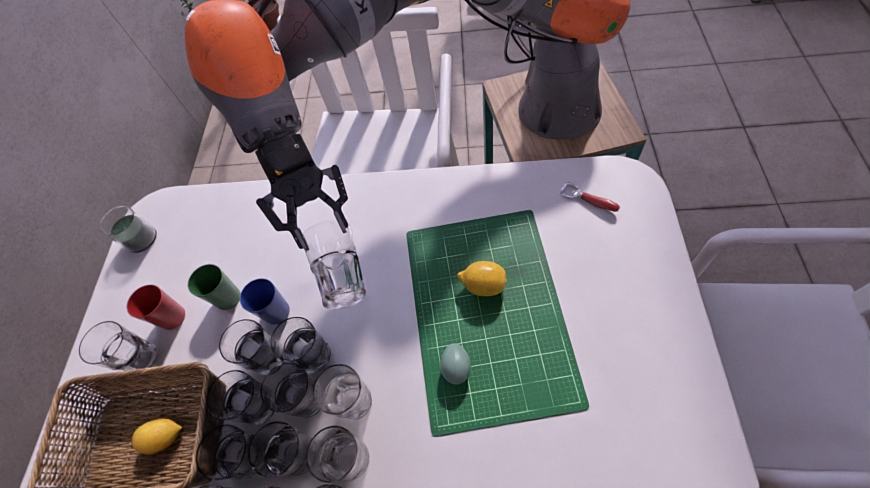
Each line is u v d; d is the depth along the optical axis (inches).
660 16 96.20
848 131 78.22
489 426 34.54
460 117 87.76
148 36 77.48
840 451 41.59
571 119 51.02
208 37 25.23
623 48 92.67
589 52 47.12
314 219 45.14
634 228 41.49
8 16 53.88
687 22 94.59
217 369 38.72
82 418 37.77
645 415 34.03
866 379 44.23
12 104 53.72
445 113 53.80
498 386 35.87
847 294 48.27
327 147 64.67
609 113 54.11
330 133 65.89
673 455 32.63
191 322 41.02
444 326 38.59
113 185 68.03
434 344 37.93
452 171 46.42
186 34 25.82
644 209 42.33
